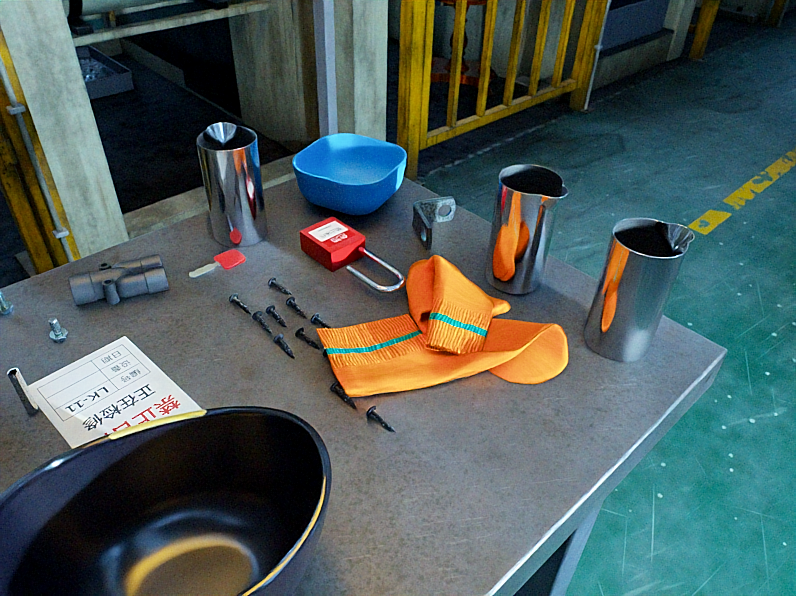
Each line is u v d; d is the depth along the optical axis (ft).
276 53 7.851
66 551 0.985
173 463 1.076
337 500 1.205
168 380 1.431
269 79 8.223
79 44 6.289
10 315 1.595
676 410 1.455
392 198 2.110
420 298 1.623
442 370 1.455
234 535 1.111
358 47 6.765
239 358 1.498
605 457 1.301
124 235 5.923
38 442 1.289
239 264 1.794
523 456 1.297
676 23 11.676
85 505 1.009
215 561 1.077
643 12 10.919
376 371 1.438
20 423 1.326
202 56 9.319
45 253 5.158
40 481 0.935
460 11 7.162
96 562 1.029
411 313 1.604
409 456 1.290
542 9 8.272
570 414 1.390
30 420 1.333
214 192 1.749
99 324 1.578
